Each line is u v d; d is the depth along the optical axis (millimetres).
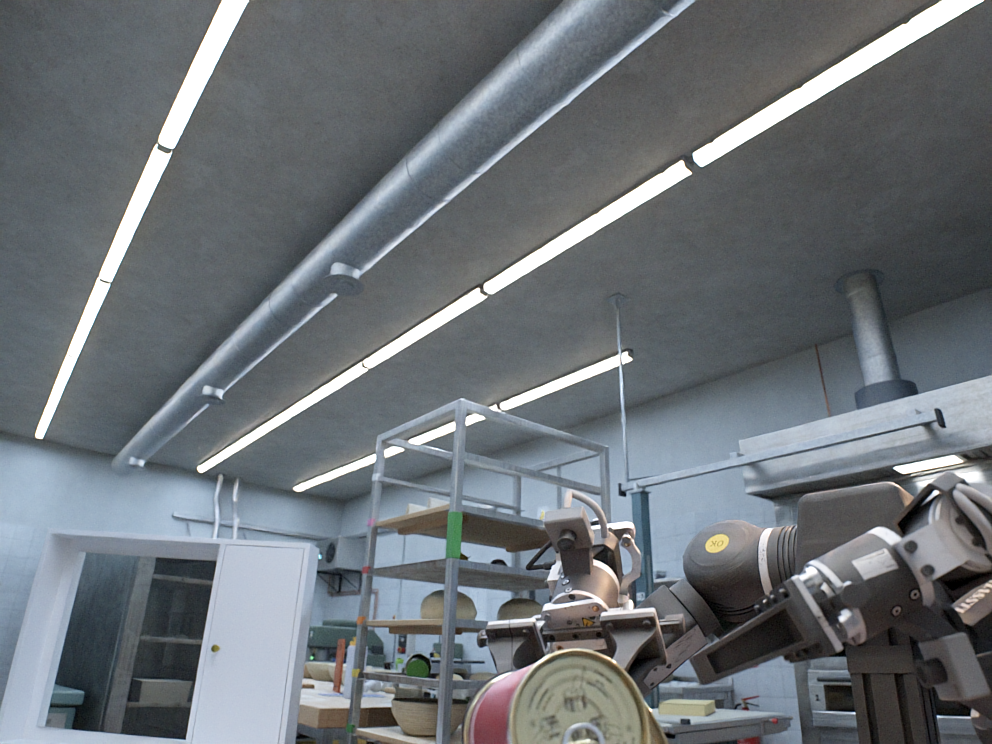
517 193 3310
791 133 2846
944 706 3205
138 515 8288
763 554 683
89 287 4303
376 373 5517
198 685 1639
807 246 3630
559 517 546
